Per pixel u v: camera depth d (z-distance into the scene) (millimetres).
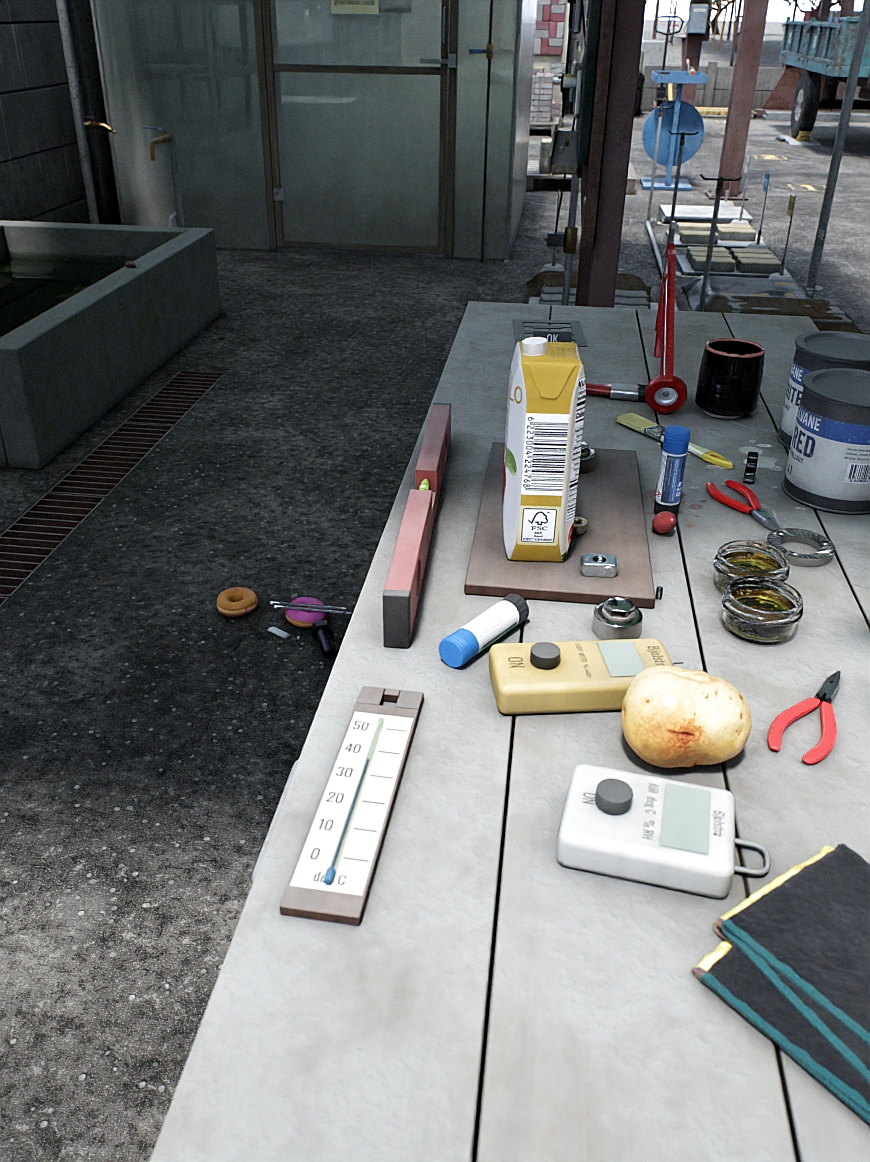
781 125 12944
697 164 9615
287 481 3135
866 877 579
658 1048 507
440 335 4540
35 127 5244
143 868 1729
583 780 641
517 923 575
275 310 4876
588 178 1788
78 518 2919
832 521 1033
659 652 769
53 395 3231
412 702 743
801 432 1048
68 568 2639
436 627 848
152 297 3964
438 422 1122
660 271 5693
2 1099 1363
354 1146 462
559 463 865
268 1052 503
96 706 2125
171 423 3587
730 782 683
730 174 7809
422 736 721
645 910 585
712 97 14251
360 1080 490
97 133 5867
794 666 804
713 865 580
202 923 1628
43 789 1899
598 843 595
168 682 2202
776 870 613
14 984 1523
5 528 2834
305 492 3066
